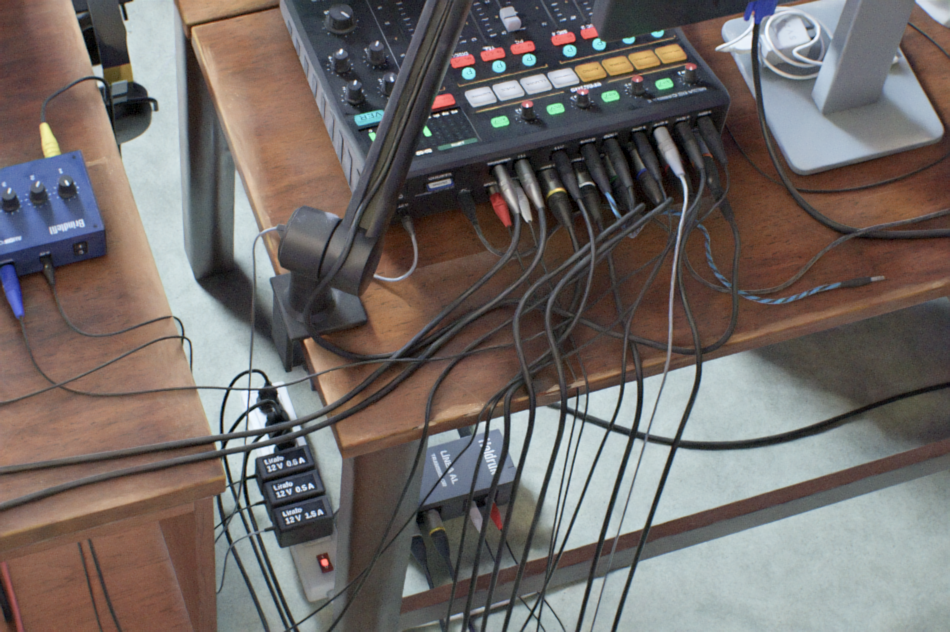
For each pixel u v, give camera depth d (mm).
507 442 1984
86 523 1890
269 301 2885
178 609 2221
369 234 1897
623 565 2596
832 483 2627
